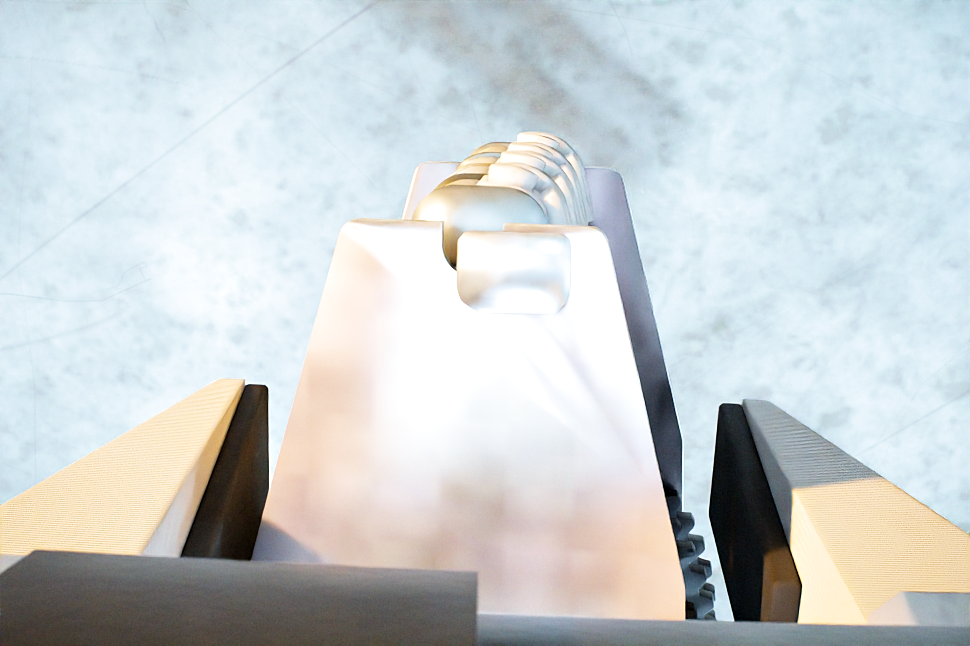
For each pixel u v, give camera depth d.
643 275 0.144
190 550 0.113
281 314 0.206
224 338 0.208
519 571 0.114
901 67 0.188
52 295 0.206
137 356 0.209
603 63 0.190
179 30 0.190
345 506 0.115
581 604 0.114
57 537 0.101
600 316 0.111
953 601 0.087
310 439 0.114
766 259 0.200
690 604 0.127
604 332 0.111
